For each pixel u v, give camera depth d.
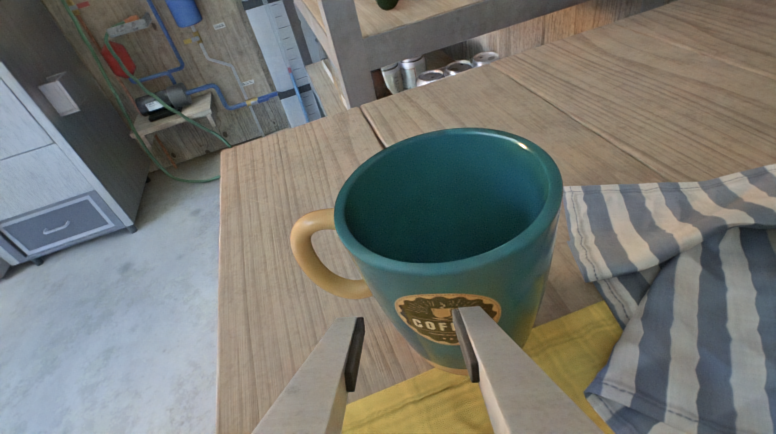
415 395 0.193
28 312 1.610
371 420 0.188
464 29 0.498
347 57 0.476
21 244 1.714
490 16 0.498
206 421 1.128
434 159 0.197
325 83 1.375
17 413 1.270
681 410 0.162
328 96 1.292
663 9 0.461
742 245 0.213
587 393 0.174
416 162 0.197
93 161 1.652
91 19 1.781
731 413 0.159
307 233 0.185
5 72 1.343
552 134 0.327
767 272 0.195
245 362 0.226
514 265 0.132
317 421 0.076
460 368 0.183
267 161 0.384
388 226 0.202
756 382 0.164
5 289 1.749
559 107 0.356
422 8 0.507
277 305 0.252
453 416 0.183
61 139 1.510
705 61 0.363
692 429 0.157
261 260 0.284
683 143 0.288
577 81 0.381
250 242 0.301
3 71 1.340
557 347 0.197
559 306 0.214
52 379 1.341
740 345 0.176
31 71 1.461
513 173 0.180
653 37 0.419
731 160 0.267
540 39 0.875
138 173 2.009
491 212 0.204
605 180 0.276
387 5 0.518
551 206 0.137
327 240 0.286
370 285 0.157
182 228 1.823
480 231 0.215
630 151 0.294
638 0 0.613
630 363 0.175
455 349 0.166
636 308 0.202
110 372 1.316
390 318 0.174
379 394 0.197
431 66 1.307
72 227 1.738
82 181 1.621
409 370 0.204
